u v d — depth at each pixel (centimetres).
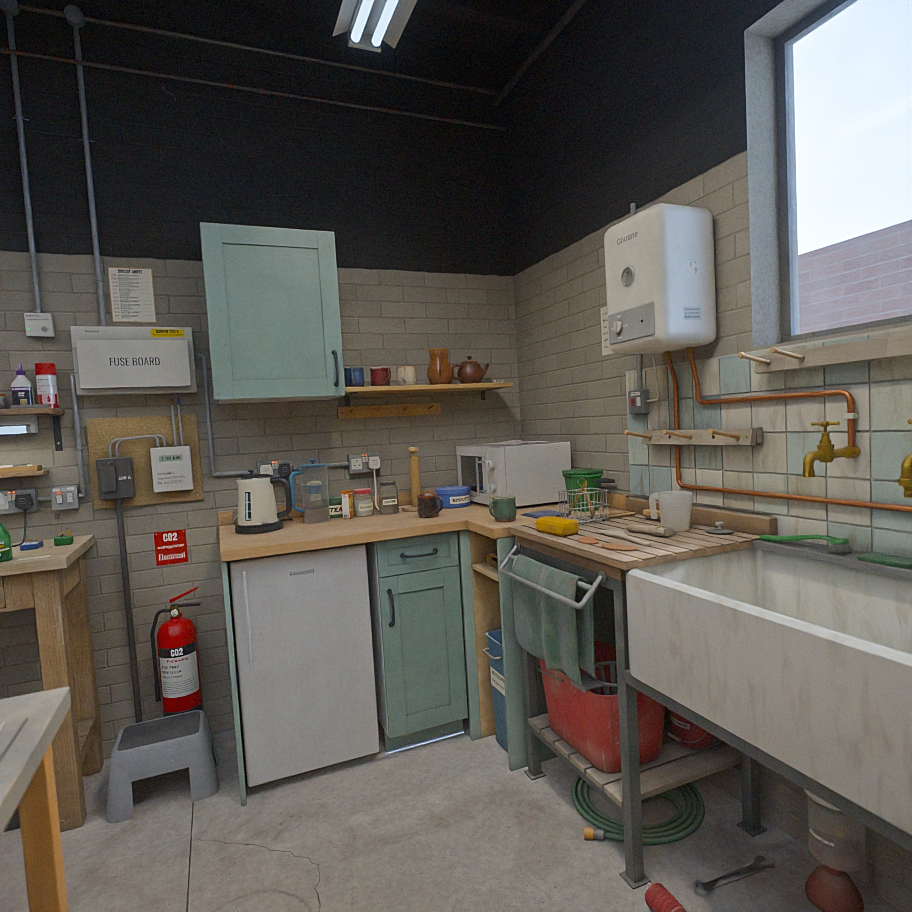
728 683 122.2
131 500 238.6
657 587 140.1
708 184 184.3
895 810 92.8
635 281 183.3
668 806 190.9
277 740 210.2
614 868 166.1
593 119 234.1
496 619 239.3
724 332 182.9
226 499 254.1
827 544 156.4
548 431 283.5
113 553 238.3
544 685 199.8
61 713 98.6
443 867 170.2
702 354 191.7
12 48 218.1
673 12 192.0
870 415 143.8
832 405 152.0
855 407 146.6
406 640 227.2
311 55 261.8
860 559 138.8
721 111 177.7
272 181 257.2
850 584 144.9
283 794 209.0
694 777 171.3
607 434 241.2
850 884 148.2
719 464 187.6
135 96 236.1
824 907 147.6
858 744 97.6
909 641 133.3
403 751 232.3
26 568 186.1
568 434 267.7
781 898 152.8
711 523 188.5
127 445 237.4
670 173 198.6
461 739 238.7
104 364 224.8
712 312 181.7
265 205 256.4
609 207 229.1
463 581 233.1
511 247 303.1
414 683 229.0
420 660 229.7
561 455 256.9
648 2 201.9
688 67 188.0
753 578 168.6
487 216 297.4
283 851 180.5
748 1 166.5
